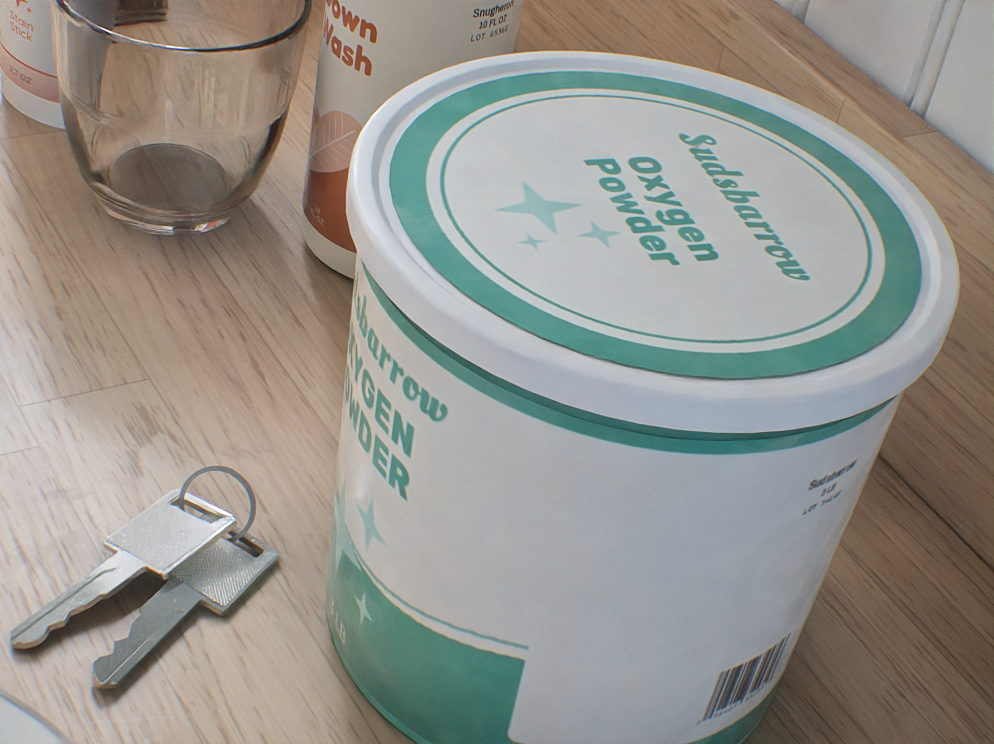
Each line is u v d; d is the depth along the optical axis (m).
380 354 0.440
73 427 0.567
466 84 0.487
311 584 0.531
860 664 0.542
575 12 0.721
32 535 0.528
